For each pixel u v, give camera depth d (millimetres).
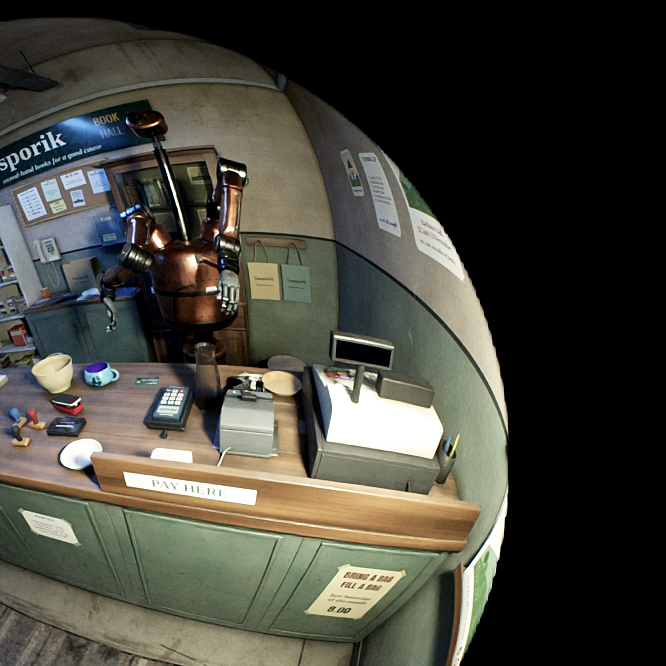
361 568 576
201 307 1113
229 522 684
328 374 643
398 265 558
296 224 1423
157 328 2328
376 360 404
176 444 879
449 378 391
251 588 881
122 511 909
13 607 1666
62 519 1106
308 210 1277
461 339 260
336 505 493
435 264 260
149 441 923
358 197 635
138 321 2302
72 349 2785
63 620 1532
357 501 456
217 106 960
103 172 1816
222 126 1102
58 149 1756
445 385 425
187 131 1270
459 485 350
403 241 424
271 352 2286
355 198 677
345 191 754
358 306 1219
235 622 1101
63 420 1098
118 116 1352
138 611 1450
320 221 1279
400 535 421
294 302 1877
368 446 507
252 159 1216
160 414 930
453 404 385
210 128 1164
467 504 245
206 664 1140
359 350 419
